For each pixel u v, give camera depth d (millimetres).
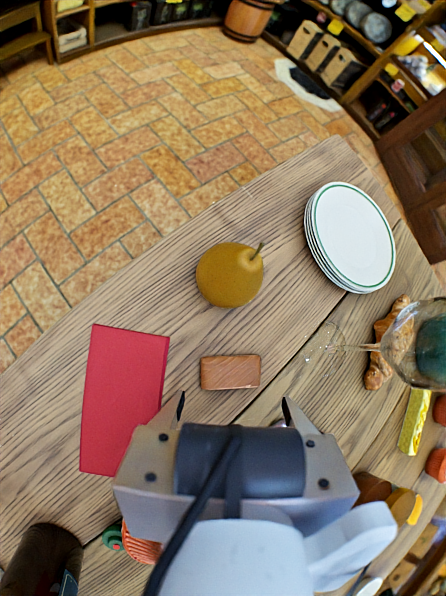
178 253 285
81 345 236
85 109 1037
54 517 184
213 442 122
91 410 225
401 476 337
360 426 323
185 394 261
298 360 308
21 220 873
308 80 1650
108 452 221
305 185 363
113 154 1050
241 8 1189
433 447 374
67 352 230
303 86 1608
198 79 1293
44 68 985
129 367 245
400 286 395
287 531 90
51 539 154
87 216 972
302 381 305
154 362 254
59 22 927
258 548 77
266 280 313
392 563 304
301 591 60
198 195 1145
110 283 256
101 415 227
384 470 326
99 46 1092
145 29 1185
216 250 243
